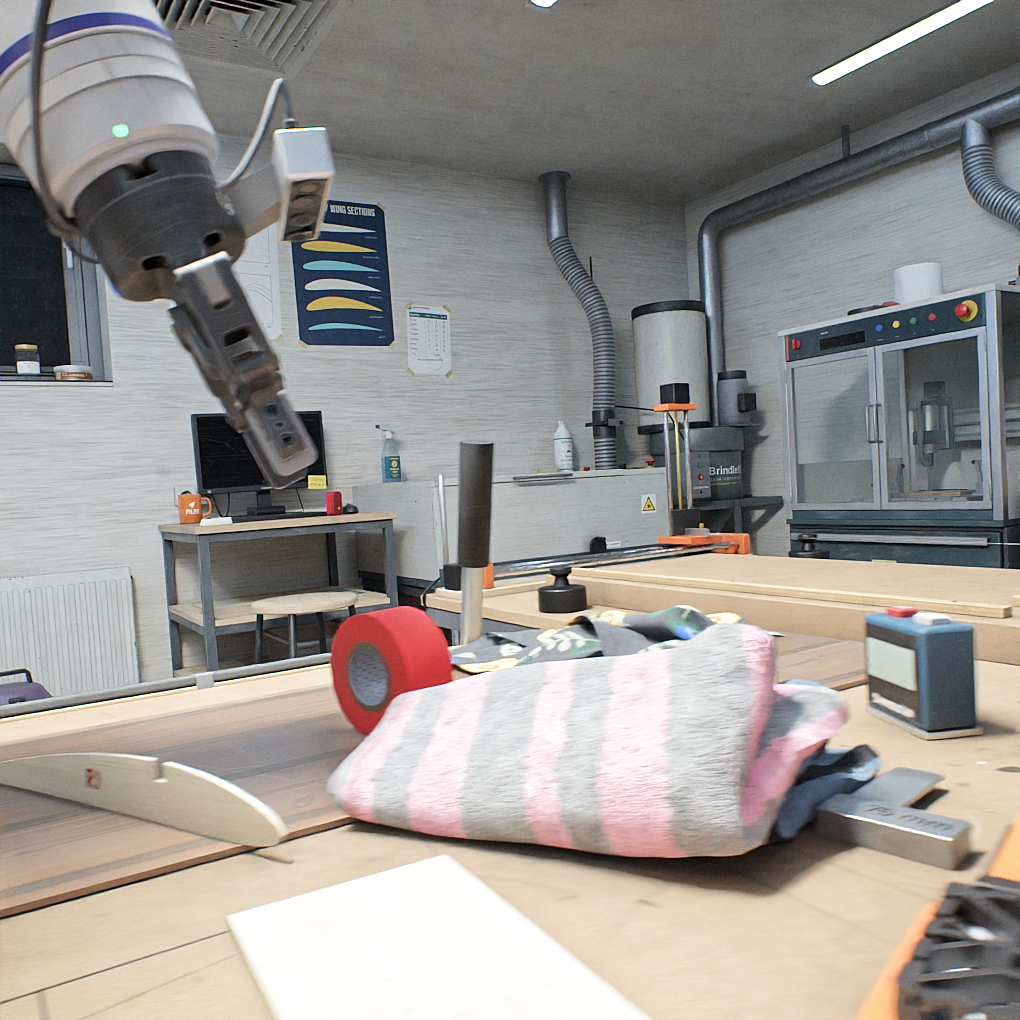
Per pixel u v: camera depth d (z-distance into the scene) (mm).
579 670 366
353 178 3661
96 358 3328
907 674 448
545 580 1487
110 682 3080
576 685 360
